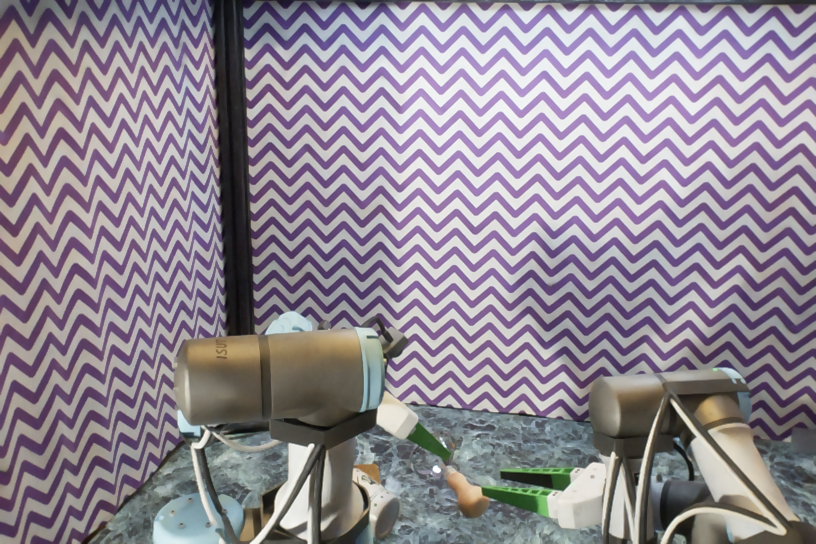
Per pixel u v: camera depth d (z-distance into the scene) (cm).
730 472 79.3
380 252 155.2
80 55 106.3
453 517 123.4
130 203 121.1
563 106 141.5
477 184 148.0
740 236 141.4
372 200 152.8
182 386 64.4
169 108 131.5
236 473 134.9
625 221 144.9
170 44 130.2
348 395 67.5
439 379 160.3
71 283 108.3
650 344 149.6
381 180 151.3
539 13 138.0
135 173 122.0
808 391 146.3
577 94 140.3
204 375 64.4
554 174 145.1
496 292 152.8
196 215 145.0
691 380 88.2
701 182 140.0
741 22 132.0
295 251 159.0
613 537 87.9
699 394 87.6
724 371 90.7
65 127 104.1
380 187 151.7
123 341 122.1
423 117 146.5
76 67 105.3
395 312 157.9
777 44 132.0
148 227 127.8
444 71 143.7
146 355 129.4
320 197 154.9
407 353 159.8
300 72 149.0
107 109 113.4
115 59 114.4
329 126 150.6
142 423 129.5
